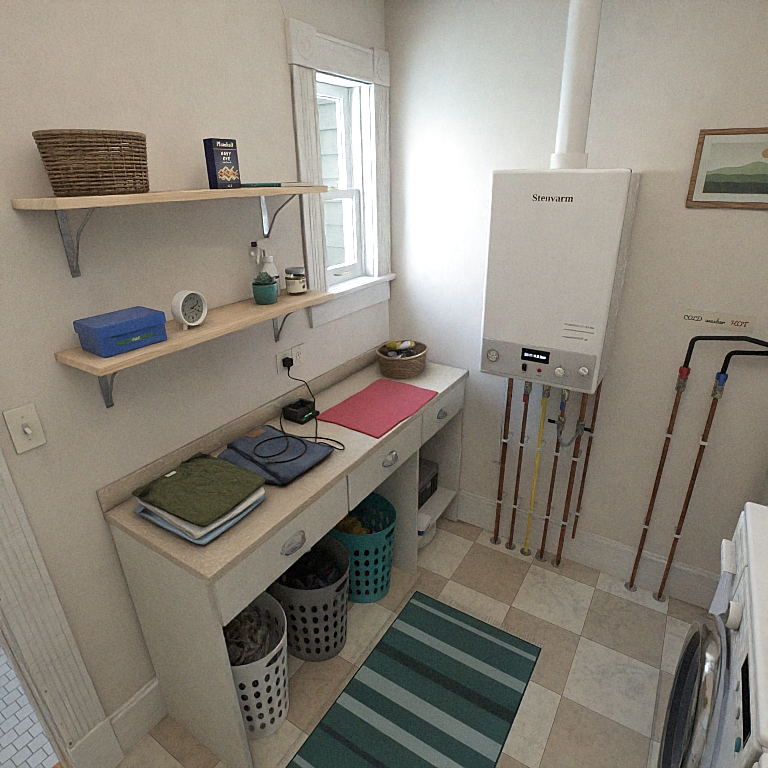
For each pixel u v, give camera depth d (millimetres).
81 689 1405
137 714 1599
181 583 1234
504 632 2005
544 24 1701
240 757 1458
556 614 2088
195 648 1339
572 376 1755
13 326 1099
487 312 1856
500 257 1756
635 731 1629
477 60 1861
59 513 1272
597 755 1564
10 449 1143
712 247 1660
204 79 1375
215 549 1223
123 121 1212
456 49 1887
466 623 2050
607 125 1705
